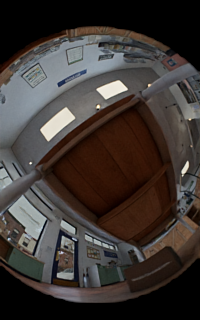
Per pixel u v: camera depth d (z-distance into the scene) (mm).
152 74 2127
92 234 3446
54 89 1712
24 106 1410
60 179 486
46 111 2242
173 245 808
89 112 2459
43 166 357
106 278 898
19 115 1520
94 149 474
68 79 1626
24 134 2280
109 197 553
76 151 464
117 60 1359
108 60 1303
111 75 2141
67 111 2347
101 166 499
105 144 475
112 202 566
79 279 750
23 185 205
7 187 143
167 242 1040
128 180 543
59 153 355
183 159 3464
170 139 3042
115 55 1051
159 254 70
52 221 2188
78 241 2394
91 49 656
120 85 2285
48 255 1068
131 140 488
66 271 2523
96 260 1970
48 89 1542
